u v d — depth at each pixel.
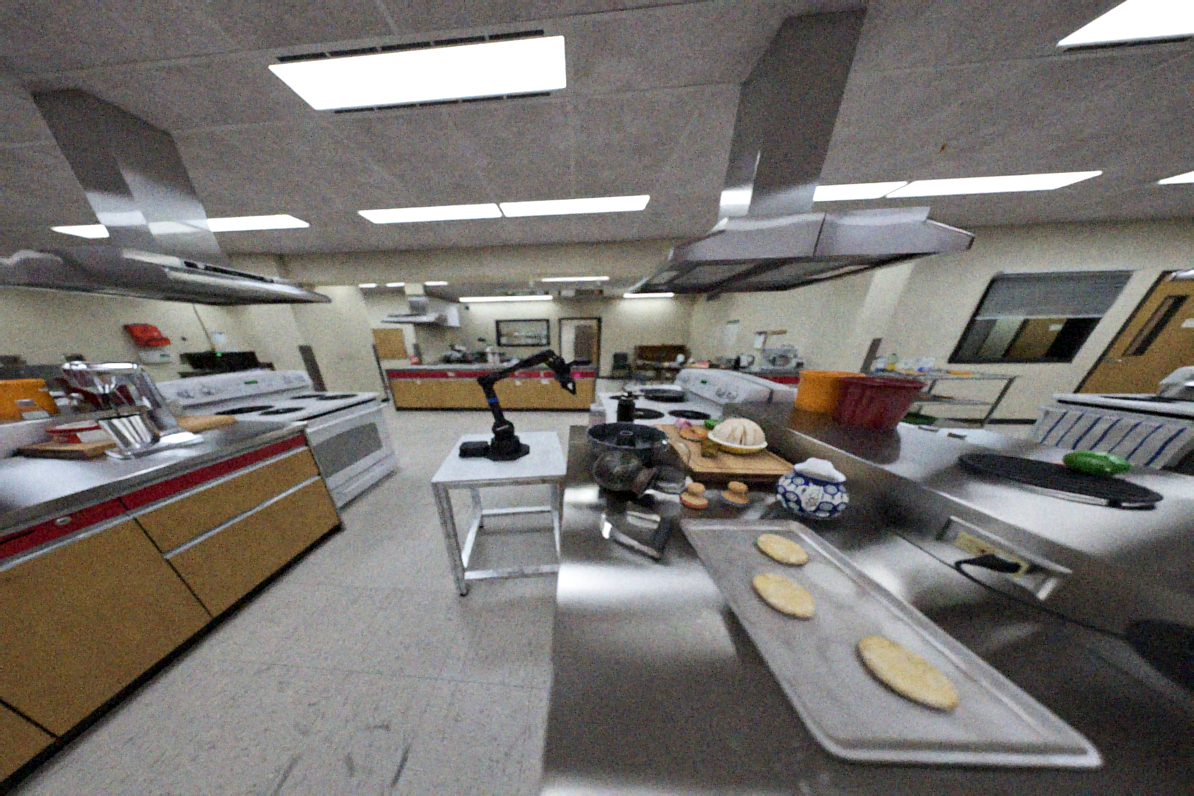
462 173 1.677
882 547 0.485
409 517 1.682
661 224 2.462
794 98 0.947
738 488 0.600
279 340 3.455
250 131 1.324
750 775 0.234
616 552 0.482
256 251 3.037
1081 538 0.350
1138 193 2.025
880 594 0.391
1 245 2.758
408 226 2.433
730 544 0.495
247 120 1.258
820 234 0.888
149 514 0.843
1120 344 2.880
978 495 0.447
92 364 0.844
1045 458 0.824
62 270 1.128
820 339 3.166
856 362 2.897
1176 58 1.029
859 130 1.369
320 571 1.292
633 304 6.725
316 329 3.617
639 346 7.076
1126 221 2.507
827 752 0.247
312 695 0.837
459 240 2.786
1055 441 1.661
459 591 1.141
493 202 2.030
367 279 3.251
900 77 1.091
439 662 0.919
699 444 0.883
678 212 2.232
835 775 0.234
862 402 0.764
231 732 0.760
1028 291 2.736
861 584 0.412
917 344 3.025
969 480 0.493
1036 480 0.465
